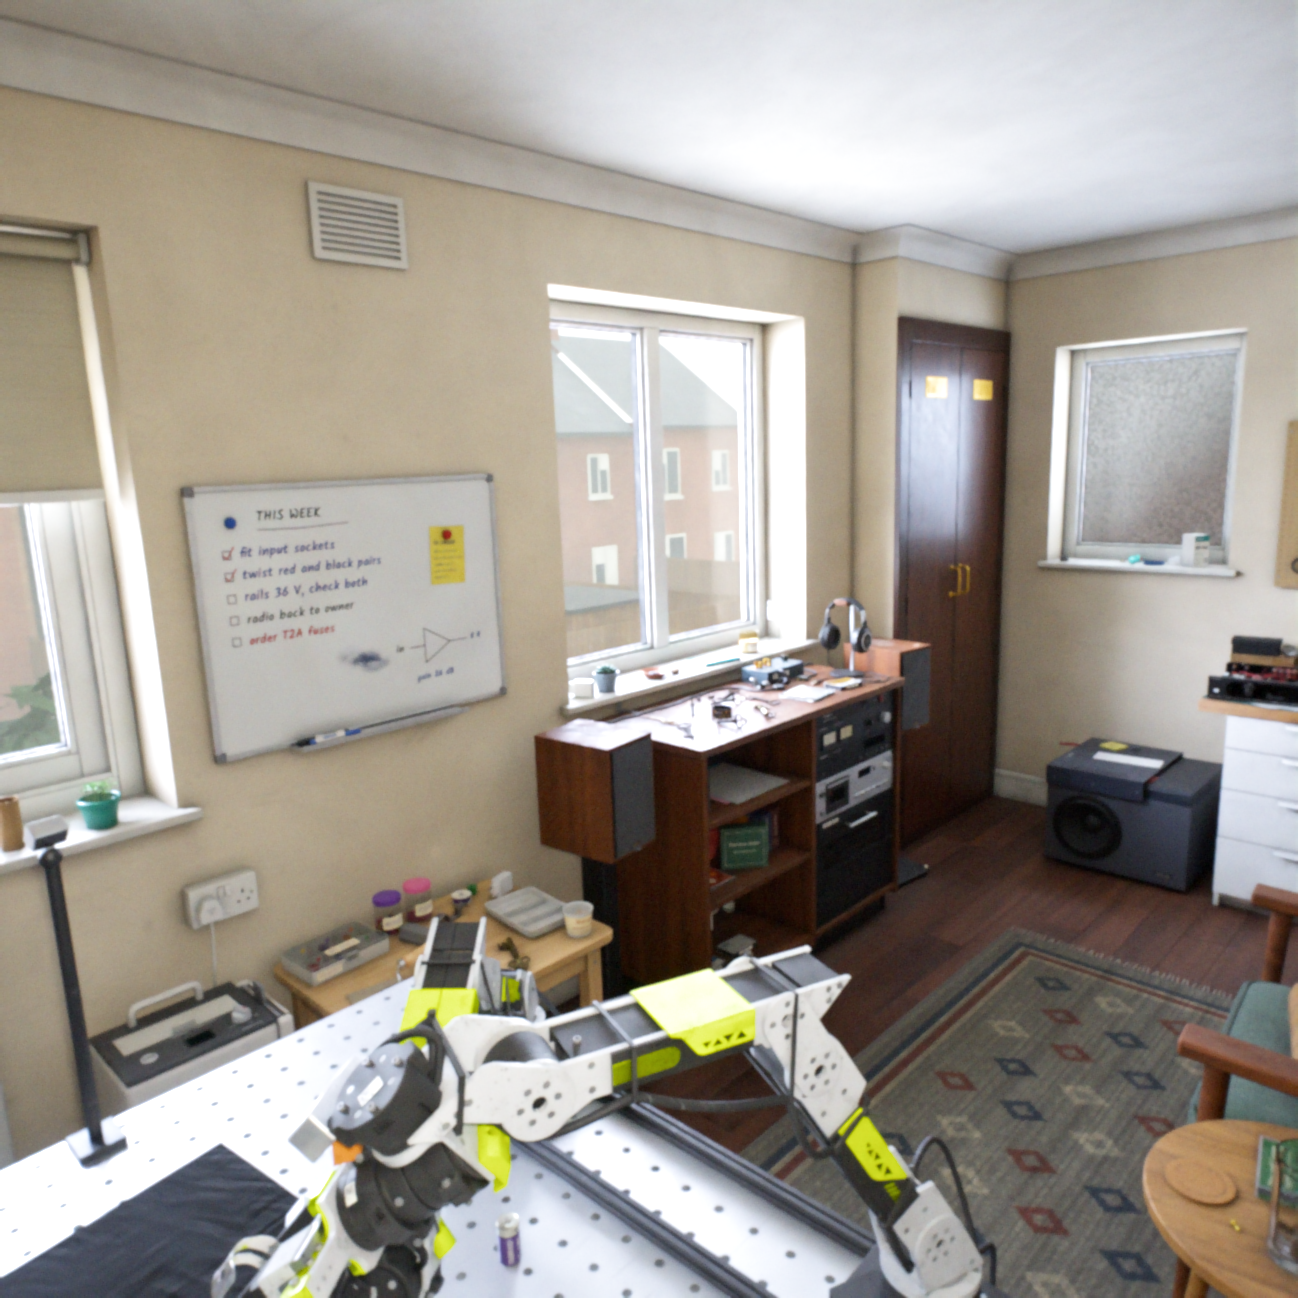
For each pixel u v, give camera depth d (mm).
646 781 2581
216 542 2075
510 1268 1082
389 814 2472
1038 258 4041
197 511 2040
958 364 3905
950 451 3937
